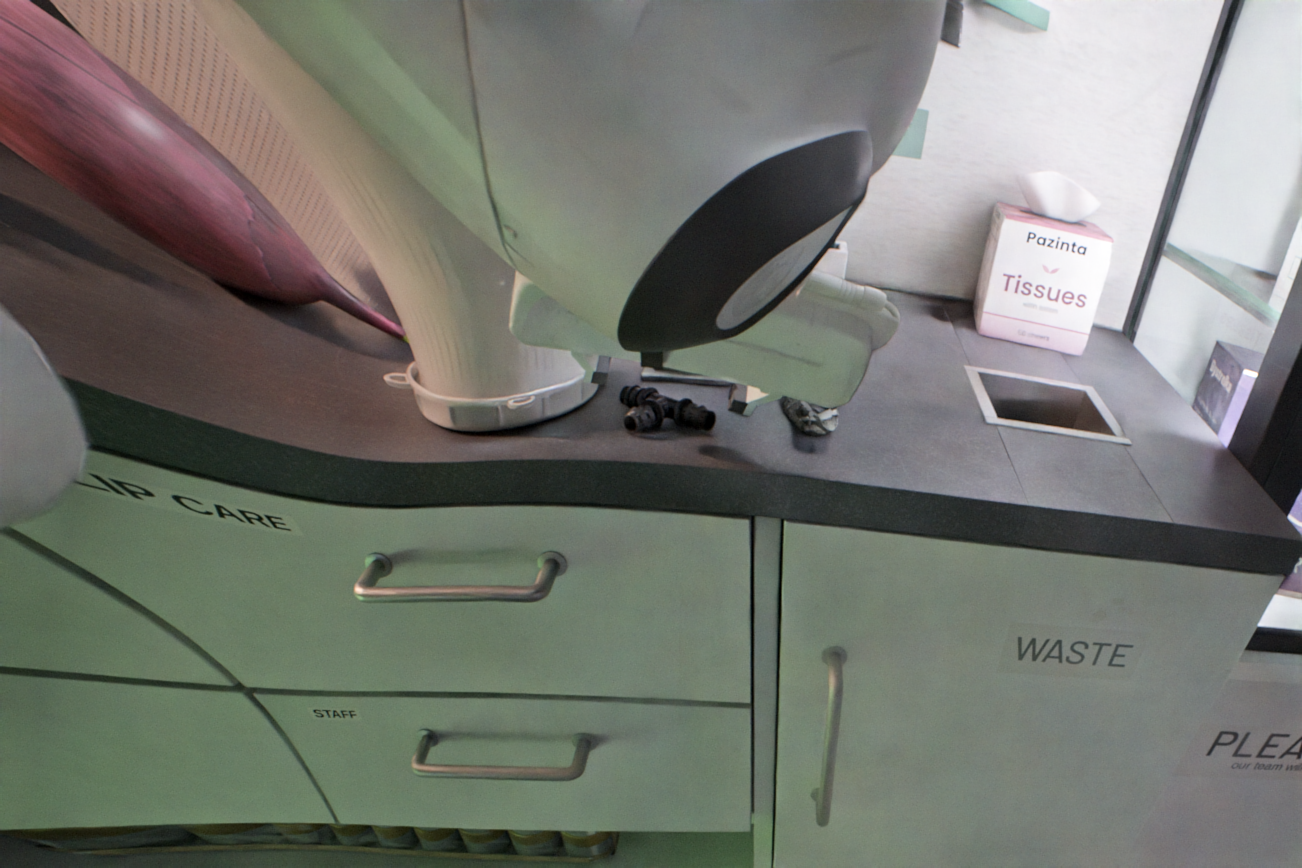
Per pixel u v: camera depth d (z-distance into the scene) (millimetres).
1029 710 658
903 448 534
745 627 552
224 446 398
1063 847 818
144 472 410
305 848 794
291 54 199
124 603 460
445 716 561
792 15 186
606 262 193
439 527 450
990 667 616
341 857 806
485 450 433
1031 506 515
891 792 709
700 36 178
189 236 471
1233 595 601
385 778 593
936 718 648
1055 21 655
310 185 499
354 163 371
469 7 170
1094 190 764
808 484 480
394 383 431
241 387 424
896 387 612
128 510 424
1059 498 531
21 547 440
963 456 546
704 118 180
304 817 606
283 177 503
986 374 677
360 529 436
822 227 232
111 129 457
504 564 482
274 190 510
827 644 574
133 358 412
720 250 199
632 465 451
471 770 556
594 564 496
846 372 423
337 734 548
